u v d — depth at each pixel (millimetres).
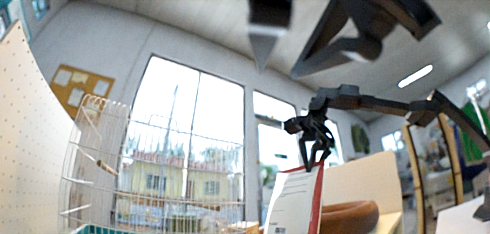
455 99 3023
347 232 385
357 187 755
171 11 2259
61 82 1230
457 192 651
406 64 3099
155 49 2178
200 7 2260
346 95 375
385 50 2840
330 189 890
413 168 1163
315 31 116
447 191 752
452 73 2975
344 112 5036
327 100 429
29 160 132
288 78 3795
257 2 62
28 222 87
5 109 70
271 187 2426
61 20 1331
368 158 752
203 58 2622
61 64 1260
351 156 4220
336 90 418
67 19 1403
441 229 194
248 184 2182
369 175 719
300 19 2469
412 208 2400
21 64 92
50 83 1122
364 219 403
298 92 3797
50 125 211
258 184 2308
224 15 2421
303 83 4023
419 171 1085
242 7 2303
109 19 1863
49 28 1182
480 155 593
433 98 249
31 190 125
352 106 392
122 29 1955
